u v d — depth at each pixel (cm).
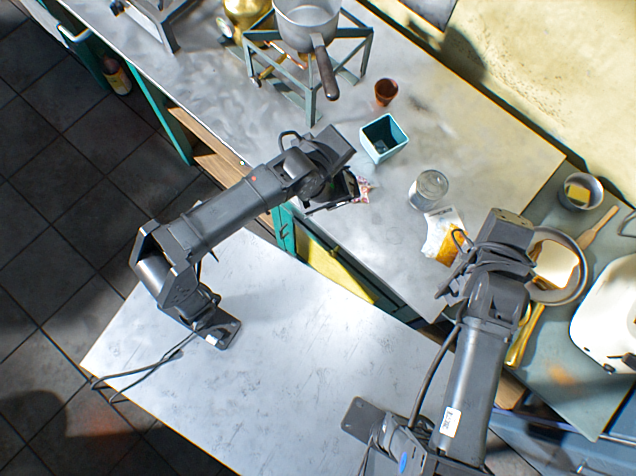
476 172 115.5
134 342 101.9
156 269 65.5
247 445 96.6
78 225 194.0
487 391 56.7
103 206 196.6
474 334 58.3
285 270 107.3
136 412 174.0
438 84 122.5
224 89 120.5
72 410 173.6
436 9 118.8
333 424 98.2
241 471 95.2
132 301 104.4
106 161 202.5
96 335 181.5
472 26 115.4
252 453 96.2
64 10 170.8
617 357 99.0
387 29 127.0
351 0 129.5
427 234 110.7
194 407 98.5
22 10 223.9
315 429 97.8
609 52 95.7
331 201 85.2
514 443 159.8
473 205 113.0
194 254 62.3
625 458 96.6
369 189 110.5
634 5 85.7
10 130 205.4
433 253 109.2
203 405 98.6
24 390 175.2
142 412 174.1
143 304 104.3
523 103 122.6
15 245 190.8
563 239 117.1
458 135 118.3
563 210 119.7
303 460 96.1
